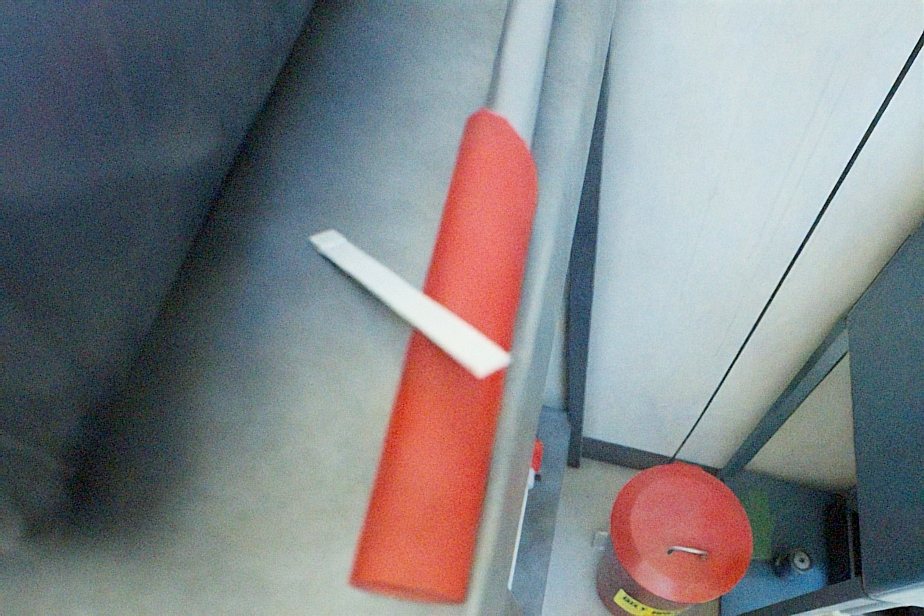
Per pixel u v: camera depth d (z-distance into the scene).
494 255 0.073
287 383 0.074
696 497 0.657
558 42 0.118
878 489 0.454
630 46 0.368
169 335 0.071
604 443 1.001
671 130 0.422
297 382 0.075
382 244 0.086
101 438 0.064
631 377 0.776
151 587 0.062
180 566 0.063
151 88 0.052
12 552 0.058
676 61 0.375
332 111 0.091
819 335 0.650
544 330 0.104
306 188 0.084
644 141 0.433
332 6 0.097
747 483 1.001
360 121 0.092
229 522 0.067
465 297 0.067
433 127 0.098
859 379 0.515
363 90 0.094
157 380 0.069
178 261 0.063
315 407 0.075
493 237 0.073
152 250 0.056
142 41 0.050
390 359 0.081
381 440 0.077
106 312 0.052
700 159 0.444
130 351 0.058
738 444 0.963
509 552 0.098
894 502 0.427
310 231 0.082
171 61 0.054
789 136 0.419
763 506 0.989
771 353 0.693
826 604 0.519
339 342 0.079
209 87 0.059
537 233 0.099
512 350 0.090
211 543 0.065
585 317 0.608
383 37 0.100
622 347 0.707
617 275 0.580
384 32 0.100
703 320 0.641
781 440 0.934
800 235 0.509
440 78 0.102
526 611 0.750
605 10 0.140
